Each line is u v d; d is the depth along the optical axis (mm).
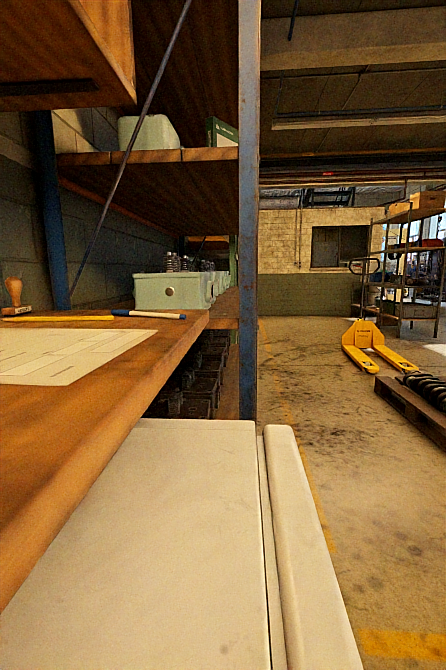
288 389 3044
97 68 470
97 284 1098
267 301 7843
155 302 919
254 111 694
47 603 256
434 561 1243
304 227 7443
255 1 654
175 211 1338
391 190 21057
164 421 564
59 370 250
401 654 945
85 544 312
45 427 159
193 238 2414
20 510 105
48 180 754
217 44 885
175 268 941
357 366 3730
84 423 163
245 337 794
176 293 907
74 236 949
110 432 172
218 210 1329
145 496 377
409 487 1664
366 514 1485
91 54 439
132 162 737
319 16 2998
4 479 120
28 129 747
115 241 1249
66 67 467
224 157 721
